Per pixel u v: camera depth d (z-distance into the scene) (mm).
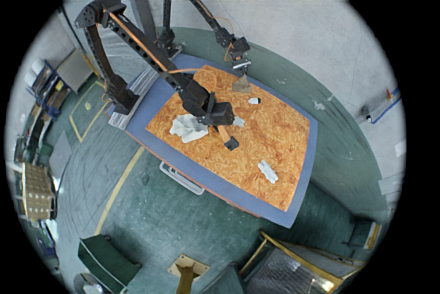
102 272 515
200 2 291
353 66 176
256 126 559
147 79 623
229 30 503
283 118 579
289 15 238
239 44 422
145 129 555
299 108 612
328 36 184
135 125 563
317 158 939
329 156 782
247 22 403
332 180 972
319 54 306
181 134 526
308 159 504
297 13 201
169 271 958
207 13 329
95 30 130
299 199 439
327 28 153
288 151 517
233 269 916
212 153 515
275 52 482
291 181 469
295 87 588
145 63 1064
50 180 1152
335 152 689
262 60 582
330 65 300
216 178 484
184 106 344
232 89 633
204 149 521
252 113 583
